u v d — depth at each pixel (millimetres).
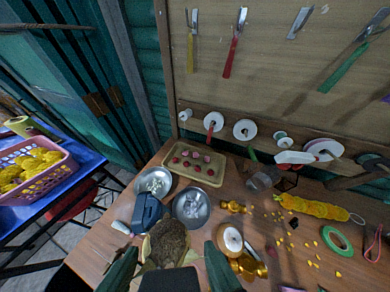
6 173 388
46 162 455
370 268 295
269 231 345
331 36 206
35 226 893
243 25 240
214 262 102
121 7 407
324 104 279
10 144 573
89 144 970
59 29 353
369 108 252
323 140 312
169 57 337
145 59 529
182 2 252
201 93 390
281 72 269
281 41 235
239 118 383
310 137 334
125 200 392
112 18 435
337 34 202
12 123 483
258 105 343
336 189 434
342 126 296
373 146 287
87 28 385
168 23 287
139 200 187
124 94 623
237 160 545
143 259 137
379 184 501
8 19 302
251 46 258
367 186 540
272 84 293
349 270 291
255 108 353
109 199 1065
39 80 508
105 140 753
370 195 562
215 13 244
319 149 316
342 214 353
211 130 401
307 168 605
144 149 986
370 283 275
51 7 346
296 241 330
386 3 166
